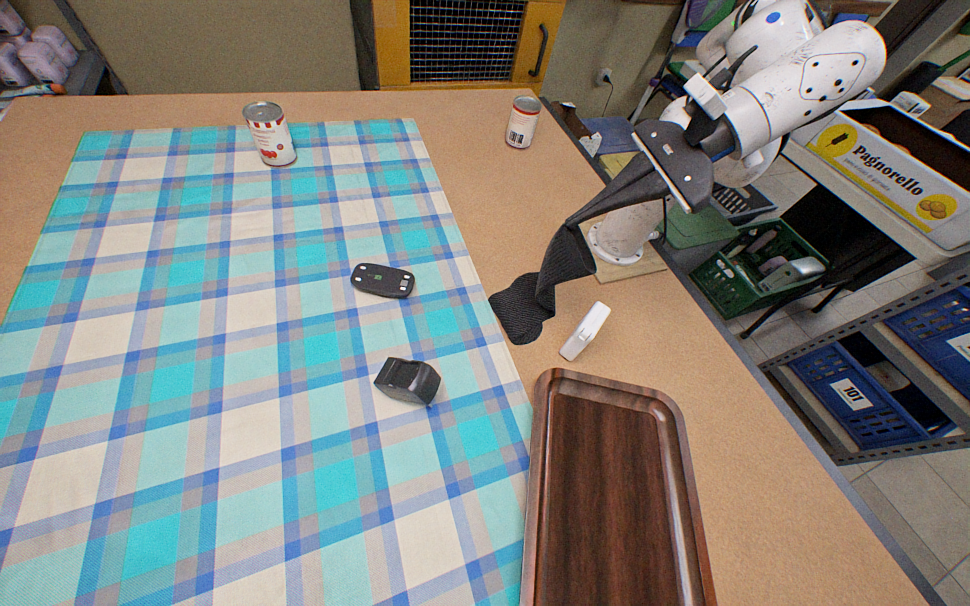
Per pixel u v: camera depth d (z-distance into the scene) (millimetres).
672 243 1389
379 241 690
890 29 3122
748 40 404
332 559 408
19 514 391
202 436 459
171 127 792
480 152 910
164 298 559
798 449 571
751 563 469
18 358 480
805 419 1485
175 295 565
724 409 592
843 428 1374
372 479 460
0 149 684
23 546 377
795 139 1308
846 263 1304
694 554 436
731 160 509
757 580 459
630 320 671
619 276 720
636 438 524
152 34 1380
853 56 328
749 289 1594
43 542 381
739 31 416
